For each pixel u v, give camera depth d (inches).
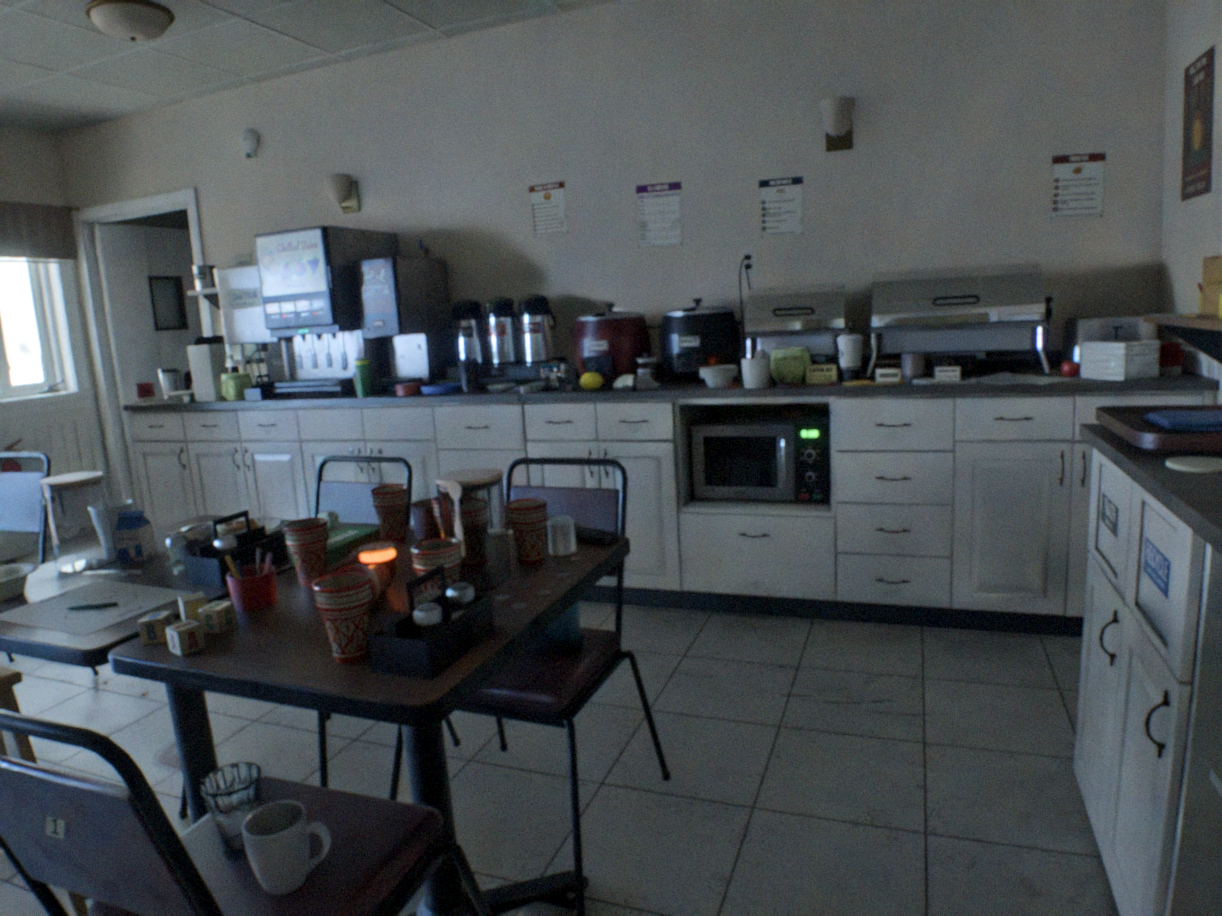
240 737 92.85
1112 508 62.96
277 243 140.59
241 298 152.92
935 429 104.78
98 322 195.23
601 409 121.49
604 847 70.05
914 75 120.69
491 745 88.51
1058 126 115.01
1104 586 64.65
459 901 59.24
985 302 106.66
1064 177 115.91
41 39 129.32
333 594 41.62
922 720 87.79
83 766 87.41
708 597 124.12
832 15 123.19
